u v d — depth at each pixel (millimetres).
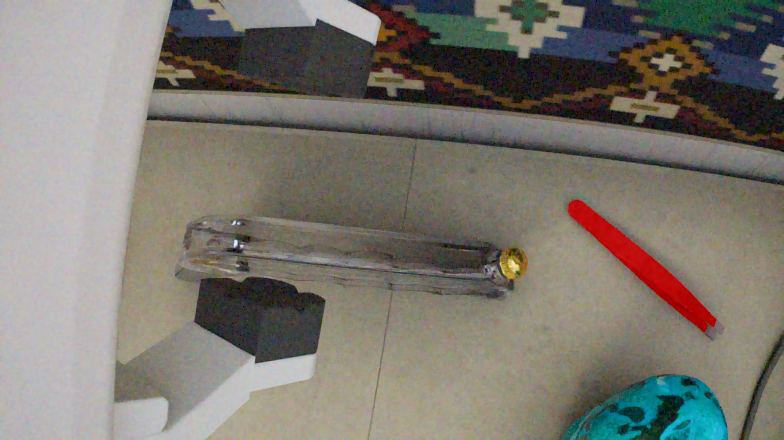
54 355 54
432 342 258
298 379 101
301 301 101
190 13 229
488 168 284
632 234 265
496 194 279
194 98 300
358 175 290
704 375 238
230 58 259
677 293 243
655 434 170
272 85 277
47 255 52
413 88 262
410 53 237
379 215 282
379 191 286
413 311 264
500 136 290
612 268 260
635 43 204
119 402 71
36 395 53
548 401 244
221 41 247
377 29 99
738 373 236
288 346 98
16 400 51
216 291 99
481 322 259
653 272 249
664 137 261
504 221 274
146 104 60
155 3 57
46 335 53
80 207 54
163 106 313
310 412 253
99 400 61
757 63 193
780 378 231
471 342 256
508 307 260
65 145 52
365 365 258
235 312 95
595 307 255
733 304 247
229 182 297
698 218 264
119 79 55
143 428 74
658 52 205
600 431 181
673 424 171
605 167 278
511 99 257
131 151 59
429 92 263
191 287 279
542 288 261
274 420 253
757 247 255
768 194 263
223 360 91
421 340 259
